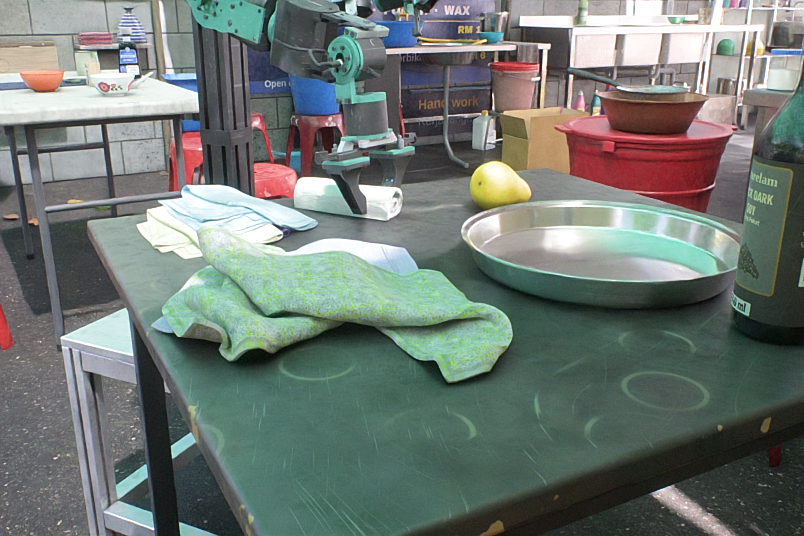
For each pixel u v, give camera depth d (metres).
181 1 4.665
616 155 2.095
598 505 0.547
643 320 0.694
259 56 4.977
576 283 0.709
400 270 0.798
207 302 0.639
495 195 1.017
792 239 0.612
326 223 0.996
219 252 0.700
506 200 1.025
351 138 0.976
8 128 2.088
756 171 0.626
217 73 1.253
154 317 0.697
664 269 0.816
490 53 5.856
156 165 4.859
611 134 2.124
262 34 0.999
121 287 0.782
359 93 0.993
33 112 2.064
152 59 4.672
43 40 4.352
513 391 0.566
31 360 2.302
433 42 5.361
